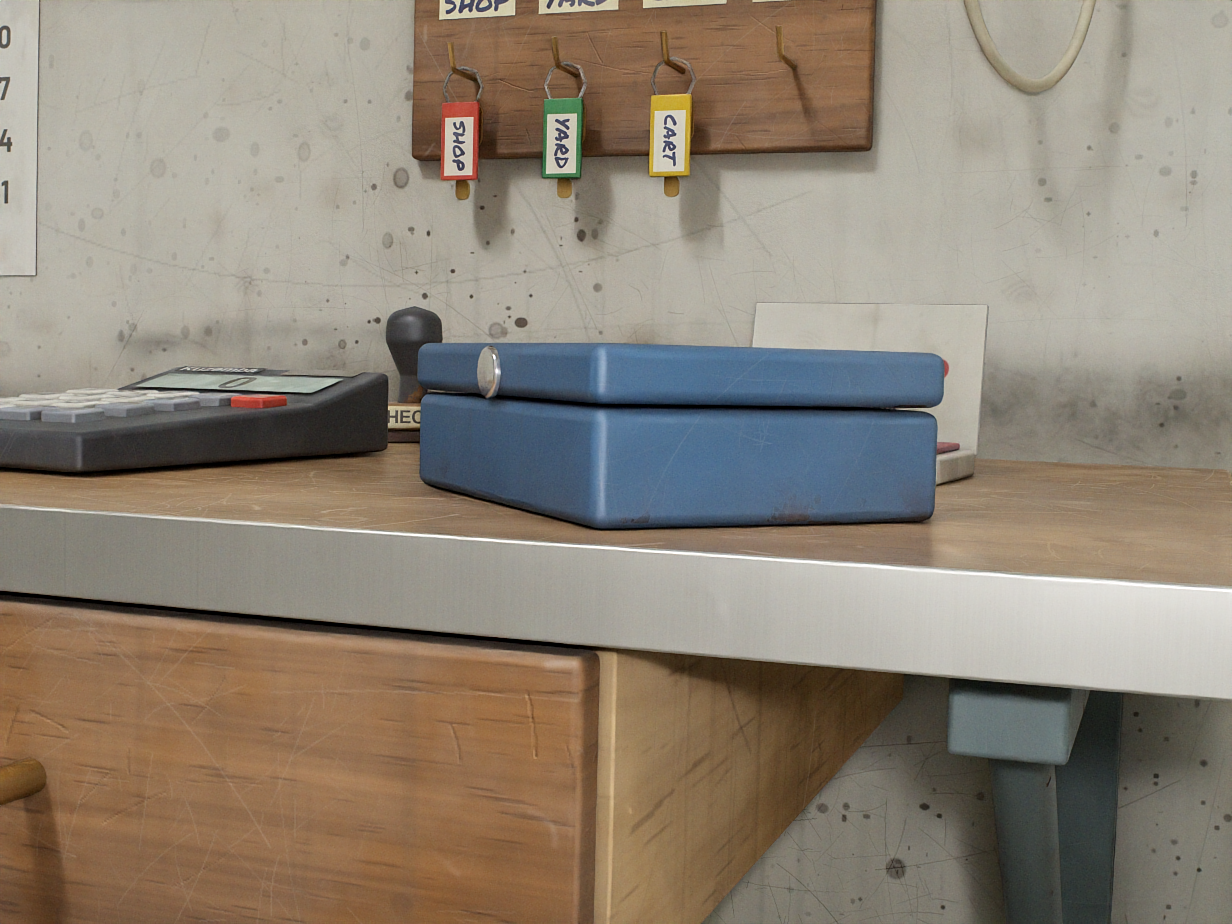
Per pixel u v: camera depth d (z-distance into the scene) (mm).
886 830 828
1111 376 778
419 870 399
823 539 409
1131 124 769
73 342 990
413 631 858
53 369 997
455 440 511
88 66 977
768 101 818
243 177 942
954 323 680
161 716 423
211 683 417
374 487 534
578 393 419
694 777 464
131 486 514
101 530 428
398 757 399
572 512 425
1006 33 787
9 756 442
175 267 961
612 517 415
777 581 364
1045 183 784
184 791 422
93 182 979
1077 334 783
